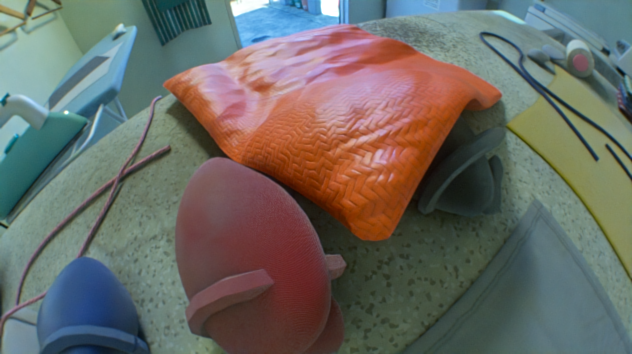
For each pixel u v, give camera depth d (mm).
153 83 1205
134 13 828
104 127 888
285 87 166
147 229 116
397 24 249
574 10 663
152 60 1098
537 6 559
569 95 168
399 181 65
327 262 66
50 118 205
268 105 155
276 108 139
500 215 104
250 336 57
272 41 217
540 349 62
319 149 80
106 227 118
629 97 134
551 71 201
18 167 177
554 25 536
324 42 208
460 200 86
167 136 158
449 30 246
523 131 135
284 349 55
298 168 85
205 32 1177
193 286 64
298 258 58
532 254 88
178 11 955
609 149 118
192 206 73
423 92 77
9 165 164
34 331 59
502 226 101
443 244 100
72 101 317
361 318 87
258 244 61
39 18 367
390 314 86
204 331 68
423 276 93
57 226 117
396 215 64
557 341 61
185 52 1197
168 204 123
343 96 92
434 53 202
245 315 58
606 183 102
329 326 69
